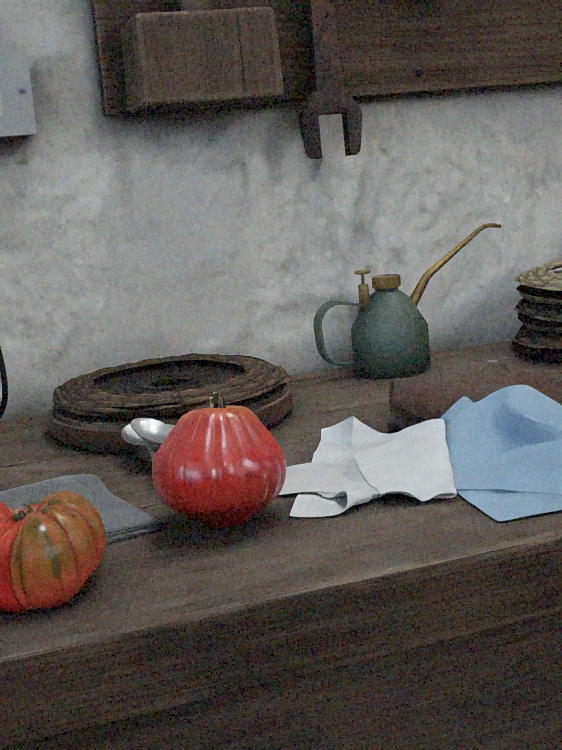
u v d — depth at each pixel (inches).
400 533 28.69
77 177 45.43
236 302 48.62
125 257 46.66
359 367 47.44
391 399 38.85
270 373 41.76
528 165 52.21
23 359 45.96
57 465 38.07
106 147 45.62
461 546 27.43
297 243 49.10
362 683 27.90
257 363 43.56
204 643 24.93
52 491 33.22
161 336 47.76
